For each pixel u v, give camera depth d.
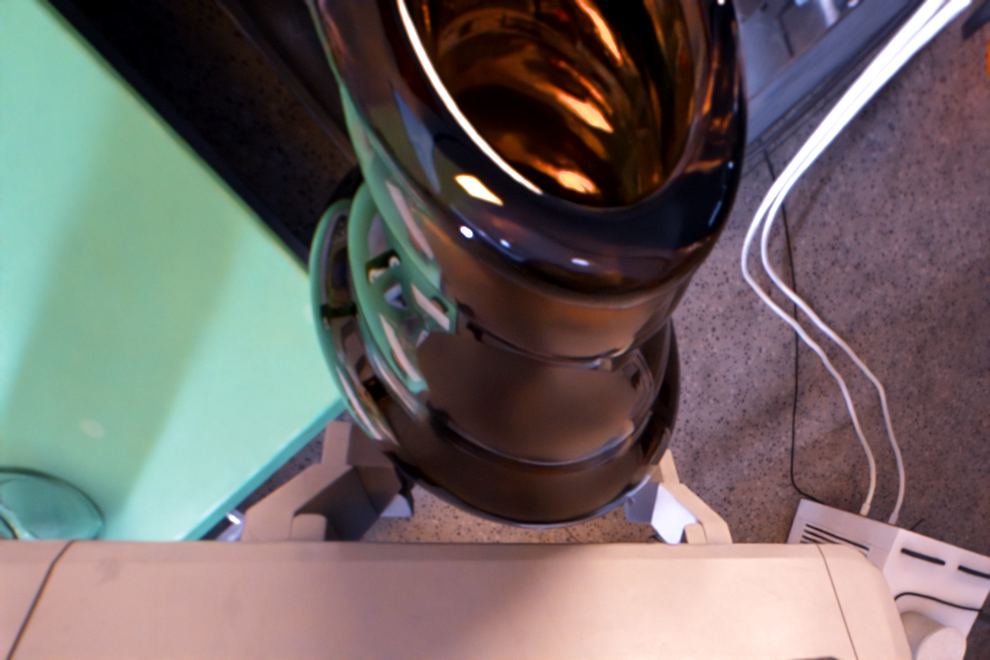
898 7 0.827
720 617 0.116
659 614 0.111
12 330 0.289
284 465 0.947
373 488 0.121
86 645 0.075
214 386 0.330
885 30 0.404
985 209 1.244
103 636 0.076
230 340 0.324
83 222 0.282
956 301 1.322
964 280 1.304
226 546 0.089
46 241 0.280
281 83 0.753
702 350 1.138
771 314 1.160
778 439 1.300
